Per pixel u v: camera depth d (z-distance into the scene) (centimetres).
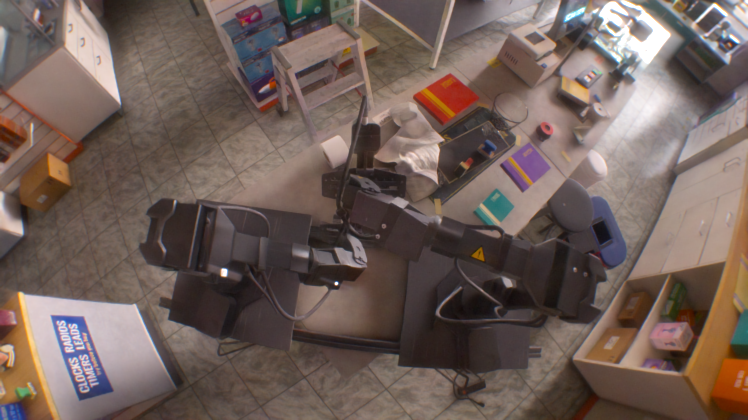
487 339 65.5
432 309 73.1
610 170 202.6
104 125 203.4
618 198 193.5
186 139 198.4
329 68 187.3
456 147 94.3
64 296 150.0
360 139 45.1
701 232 119.1
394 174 50.4
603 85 113.0
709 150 165.3
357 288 78.1
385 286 78.5
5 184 148.1
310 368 148.9
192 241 34.6
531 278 33.3
